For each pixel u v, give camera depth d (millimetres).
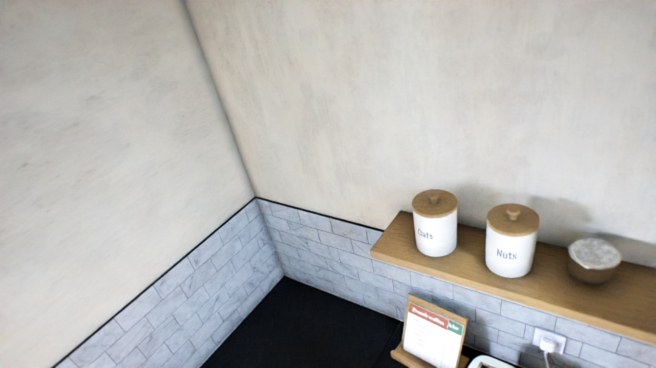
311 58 1094
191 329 1526
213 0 1166
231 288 1661
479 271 987
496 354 1392
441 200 1009
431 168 1088
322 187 1397
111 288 1233
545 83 803
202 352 1597
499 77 846
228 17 1173
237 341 1667
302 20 1037
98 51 1065
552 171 902
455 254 1049
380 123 1094
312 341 1598
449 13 826
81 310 1169
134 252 1273
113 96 1122
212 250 1534
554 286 909
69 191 1077
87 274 1163
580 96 781
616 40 698
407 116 1033
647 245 880
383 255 1103
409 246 1107
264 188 1605
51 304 1097
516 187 977
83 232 1130
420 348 1422
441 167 1067
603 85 749
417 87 968
